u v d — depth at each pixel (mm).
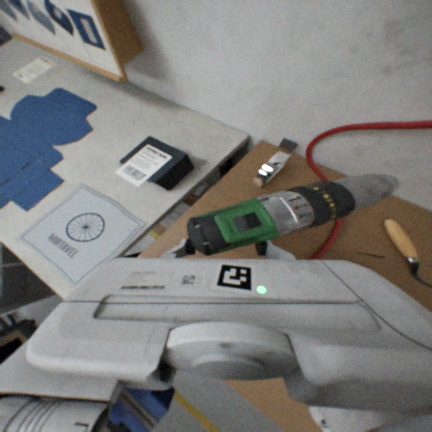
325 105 247
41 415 53
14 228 407
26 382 61
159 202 384
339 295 83
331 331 66
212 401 976
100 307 83
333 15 162
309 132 308
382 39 160
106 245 369
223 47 249
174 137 428
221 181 381
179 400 994
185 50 289
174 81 381
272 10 183
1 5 347
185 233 358
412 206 324
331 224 331
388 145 251
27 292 1089
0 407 55
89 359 60
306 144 340
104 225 383
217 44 250
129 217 381
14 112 514
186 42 274
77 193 413
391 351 53
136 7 265
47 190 423
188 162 352
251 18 199
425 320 65
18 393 60
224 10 206
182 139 424
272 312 77
